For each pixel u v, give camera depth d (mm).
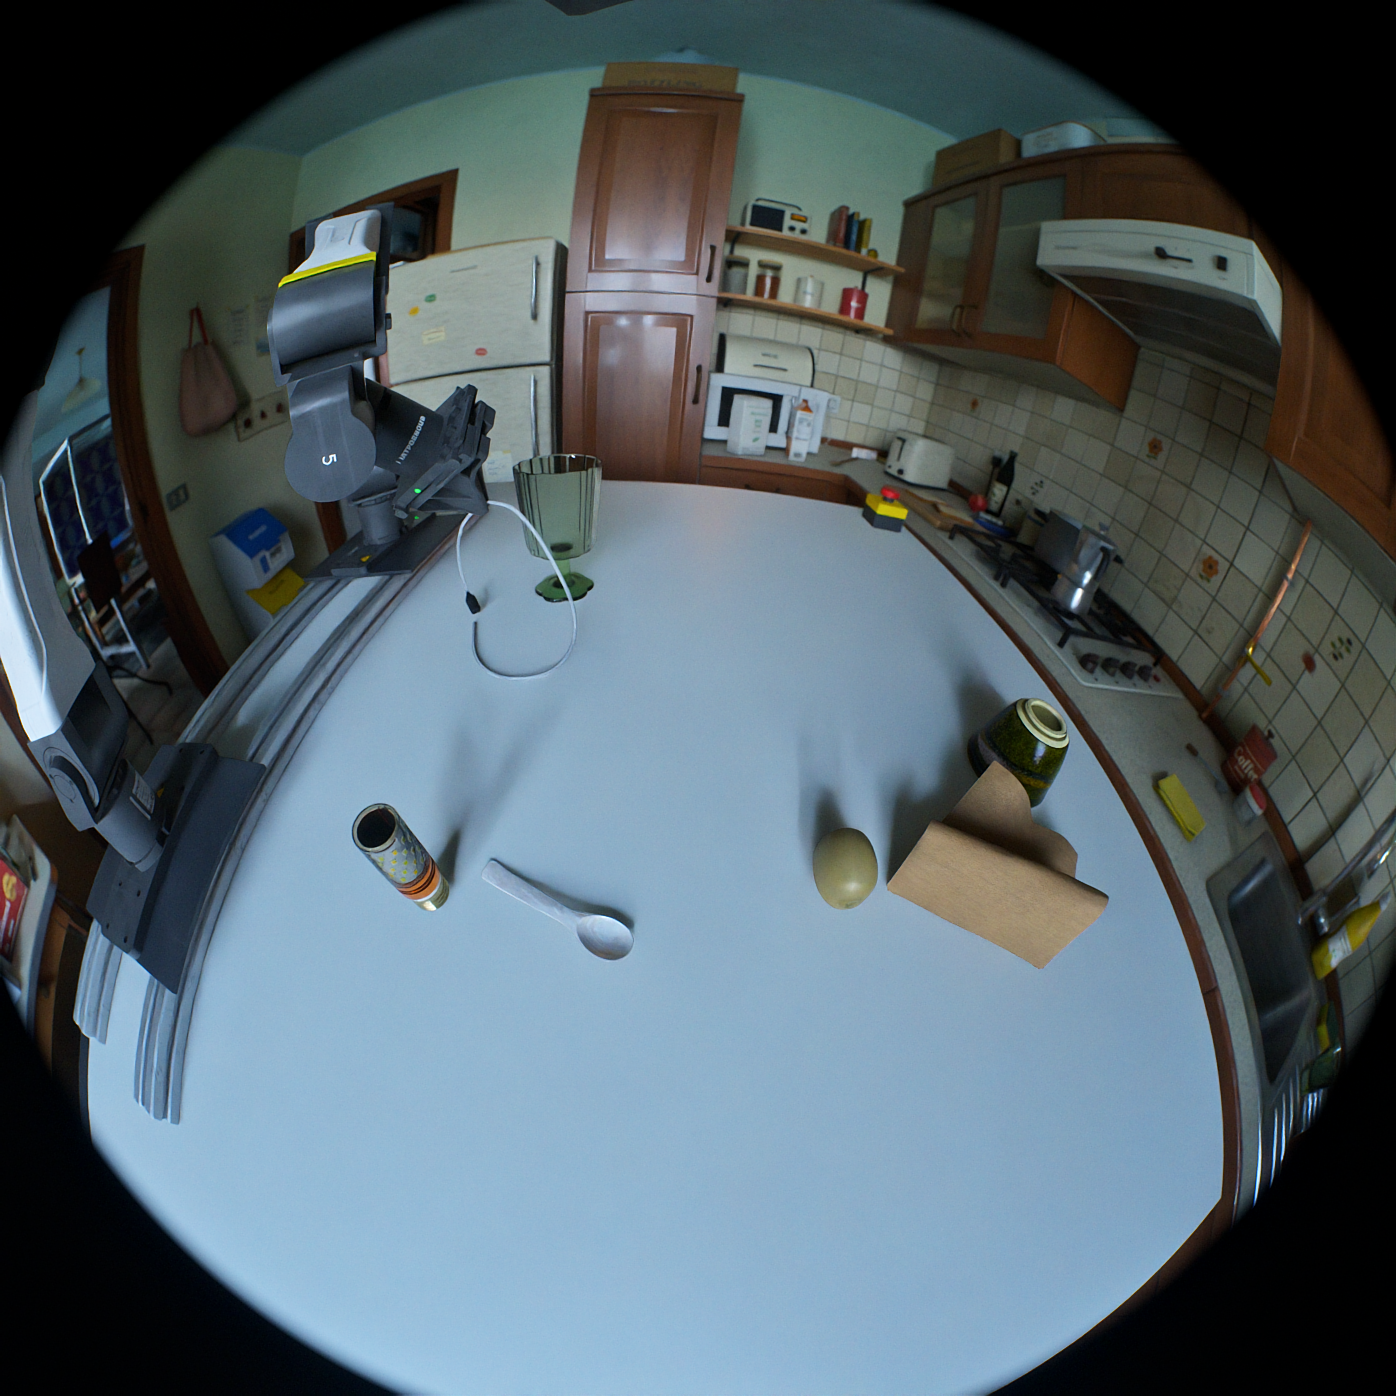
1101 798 346
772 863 284
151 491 588
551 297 869
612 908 251
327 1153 99
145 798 144
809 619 512
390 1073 152
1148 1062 145
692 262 852
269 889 205
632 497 779
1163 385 485
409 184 651
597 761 332
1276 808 338
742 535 682
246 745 285
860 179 843
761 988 223
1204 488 478
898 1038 200
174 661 1539
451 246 967
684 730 364
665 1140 156
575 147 719
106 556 694
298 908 204
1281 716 344
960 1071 180
